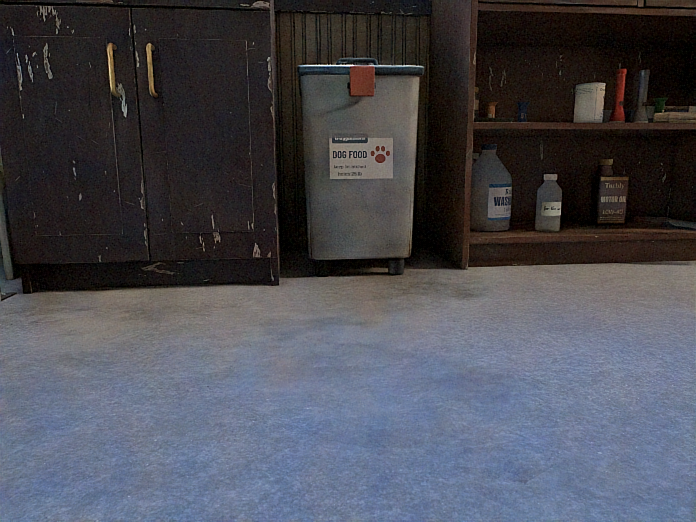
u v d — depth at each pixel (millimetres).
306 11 1623
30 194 1143
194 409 629
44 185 1140
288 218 1751
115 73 1118
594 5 1354
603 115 1559
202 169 1172
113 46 1089
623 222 1693
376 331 916
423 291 1199
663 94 1809
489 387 685
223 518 435
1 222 1315
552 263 1498
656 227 1628
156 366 763
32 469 507
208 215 1192
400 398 655
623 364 760
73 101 1115
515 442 550
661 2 1365
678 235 1499
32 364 774
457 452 532
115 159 1147
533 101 1760
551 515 436
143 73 1125
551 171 1813
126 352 821
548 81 1754
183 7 1119
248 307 1074
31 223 1154
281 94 1679
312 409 627
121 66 1117
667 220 1771
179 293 1195
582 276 1345
